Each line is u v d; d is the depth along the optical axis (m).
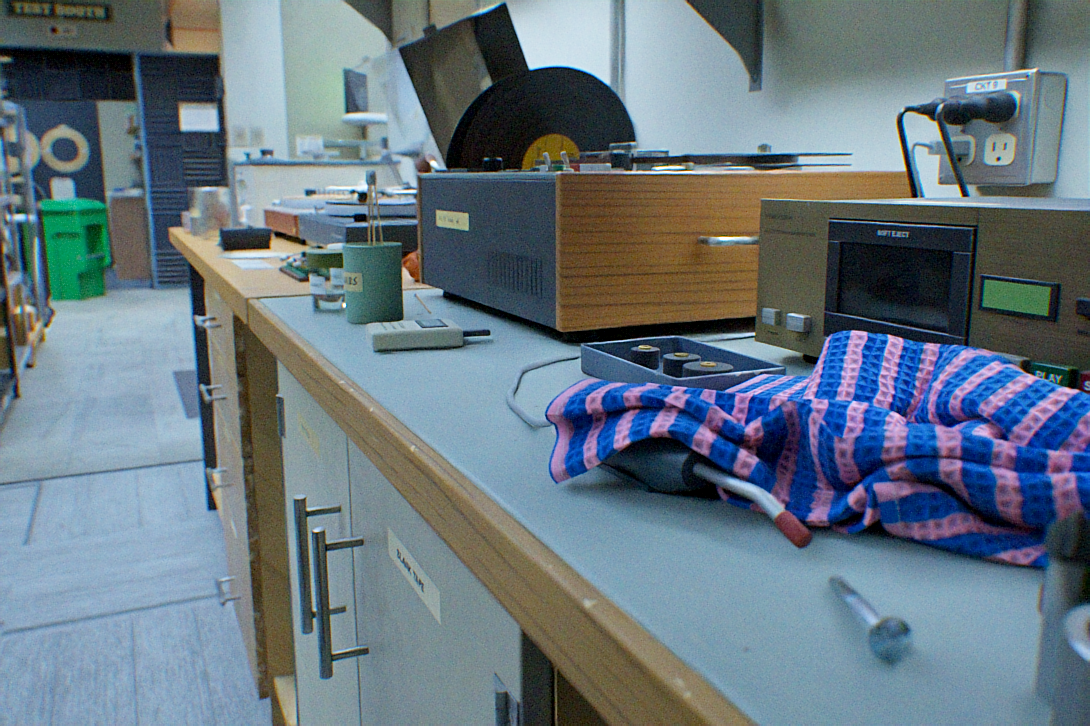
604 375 0.682
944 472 0.373
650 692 0.292
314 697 1.074
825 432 0.400
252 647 1.715
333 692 0.953
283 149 5.076
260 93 4.978
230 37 4.870
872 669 0.288
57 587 2.345
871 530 0.399
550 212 0.814
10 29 7.687
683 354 0.677
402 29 2.772
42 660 1.991
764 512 0.421
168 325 6.458
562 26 1.814
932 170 1.026
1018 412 0.444
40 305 6.368
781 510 0.381
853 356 0.530
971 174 0.922
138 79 8.081
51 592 2.317
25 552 2.564
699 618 0.321
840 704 0.269
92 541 2.639
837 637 0.307
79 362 5.186
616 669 0.313
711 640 0.306
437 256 1.114
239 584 1.853
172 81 8.146
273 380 1.597
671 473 0.428
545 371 0.725
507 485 0.459
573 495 0.445
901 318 0.673
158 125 8.176
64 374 4.873
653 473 0.435
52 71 9.942
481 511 0.427
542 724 0.467
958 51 0.981
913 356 0.529
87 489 3.079
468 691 0.535
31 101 9.921
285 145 5.076
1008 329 0.548
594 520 0.412
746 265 0.880
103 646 2.049
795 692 0.275
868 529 0.400
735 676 0.284
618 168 0.948
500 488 0.455
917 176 0.906
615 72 1.610
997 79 0.887
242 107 4.953
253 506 1.623
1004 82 0.879
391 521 0.667
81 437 3.693
